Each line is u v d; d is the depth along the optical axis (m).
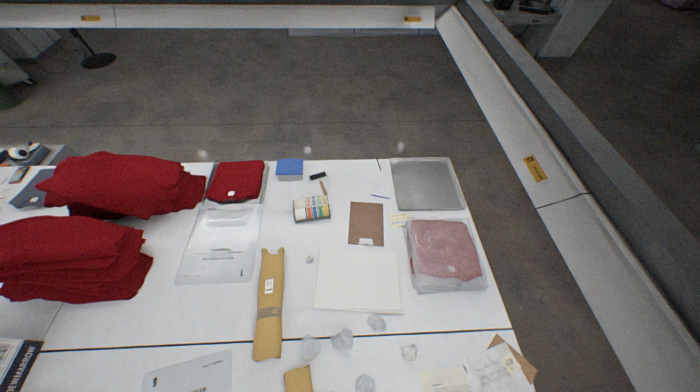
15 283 1.341
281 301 1.335
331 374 1.200
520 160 0.585
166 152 3.201
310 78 4.221
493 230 2.653
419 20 0.998
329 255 1.522
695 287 0.345
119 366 1.202
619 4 6.398
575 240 0.463
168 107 3.715
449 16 0.988
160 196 1.512
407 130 3.525
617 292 0.404
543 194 0.527
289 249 1.554
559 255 2.508
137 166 1.528
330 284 1.425
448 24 0.971
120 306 1.352
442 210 1.736
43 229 1.243
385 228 1.649
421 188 1.836
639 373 0.358
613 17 5.919
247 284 1.430
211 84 4.069
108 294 1.304
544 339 2.084
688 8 6.303
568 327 2.139
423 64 4.546
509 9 4.094
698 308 0.342
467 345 1.279
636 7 6.304
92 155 1.502
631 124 3.691
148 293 1.392
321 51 4.746
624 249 0.417
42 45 4.360
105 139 3.313
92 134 3.362
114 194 1.405
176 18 0.961
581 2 3.907
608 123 3.694
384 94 4.001
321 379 1.188
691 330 0.350
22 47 4.089
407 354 1.203
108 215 1.638
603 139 0.510
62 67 4.271
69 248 1.214
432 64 4.552
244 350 1.248
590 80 4.347
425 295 1.414
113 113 3.615
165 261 1.496
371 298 1.386
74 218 1.346
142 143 3.284
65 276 1.245
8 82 3.713
